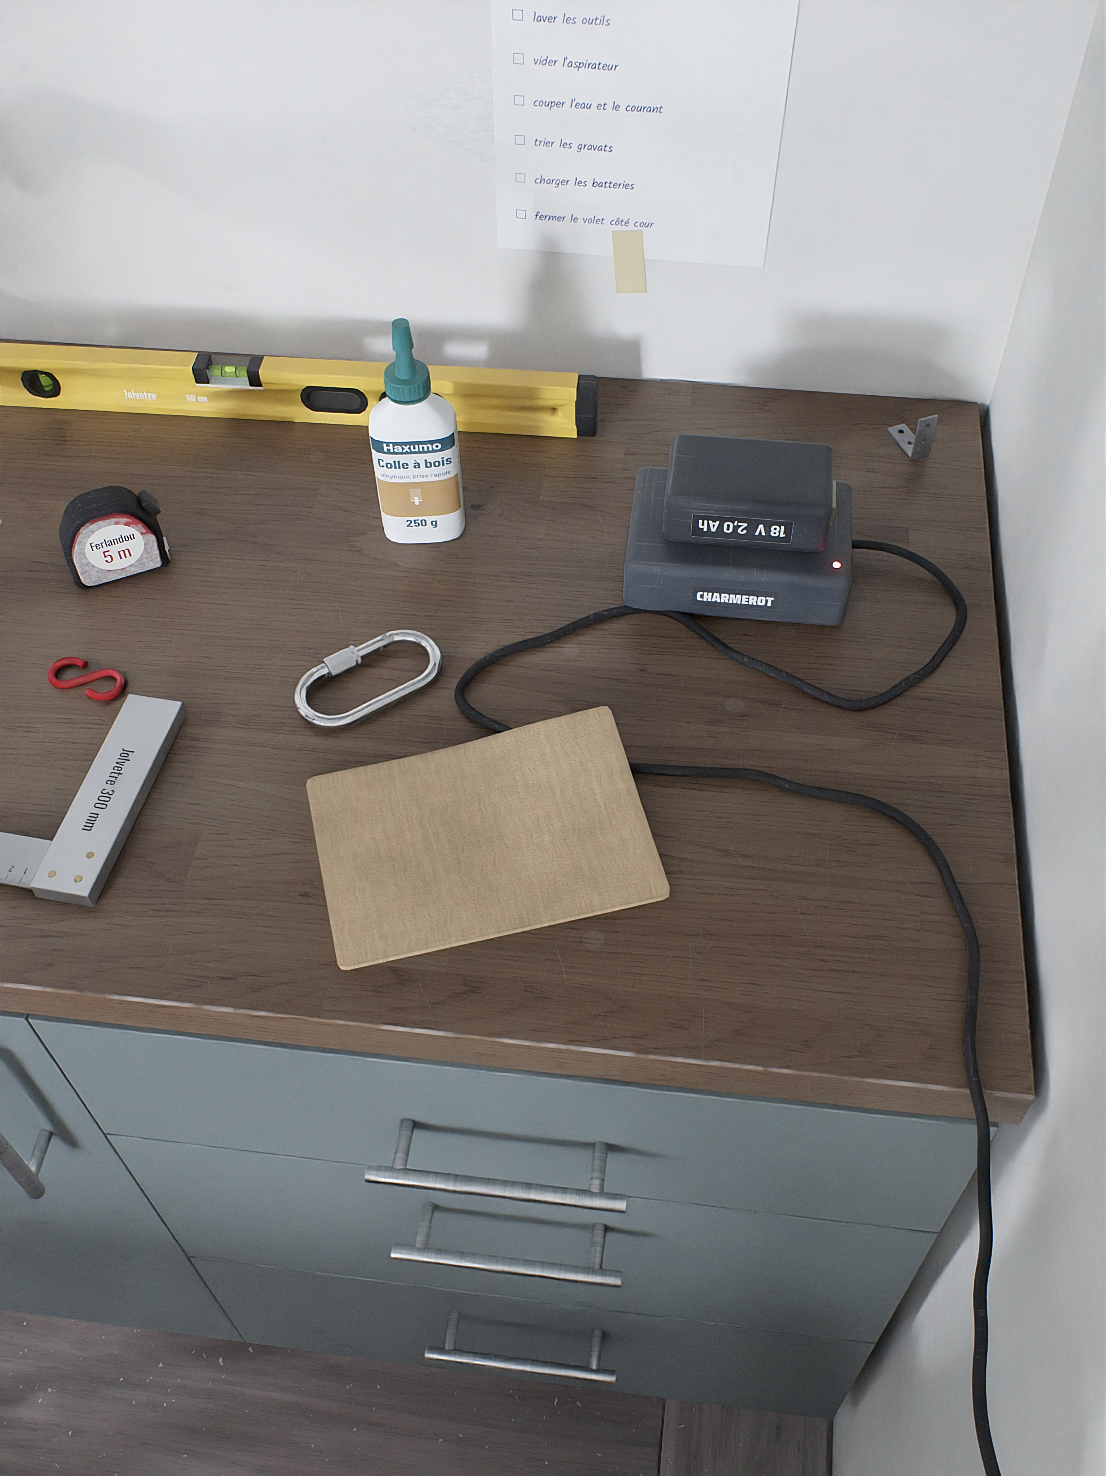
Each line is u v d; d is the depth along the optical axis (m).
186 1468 1.522
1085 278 0.898
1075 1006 0.778
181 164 1.104
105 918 0.889
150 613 1.049
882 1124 0.849
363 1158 1.002
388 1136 0.964
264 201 1.121
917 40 0.959
